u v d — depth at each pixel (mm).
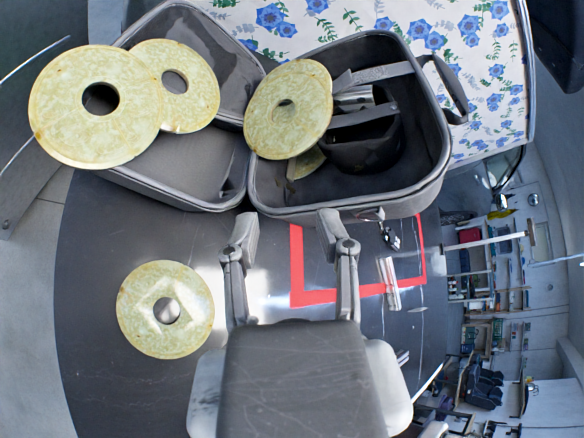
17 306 342
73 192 177
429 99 160
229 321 67
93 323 164
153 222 240
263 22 344
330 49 279
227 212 308
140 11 335
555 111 1392
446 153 138
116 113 128
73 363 130
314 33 375
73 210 175
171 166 250
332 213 125
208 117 220
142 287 210
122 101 131
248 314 75
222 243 293
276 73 267
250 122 270
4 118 180
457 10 237
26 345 321
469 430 780
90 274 177
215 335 255
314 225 252
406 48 187
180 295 236
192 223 273
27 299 386
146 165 220
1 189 265
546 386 1011
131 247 217
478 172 1174
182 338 223
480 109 520
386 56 261
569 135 1238
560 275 2164
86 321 159
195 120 205
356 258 97
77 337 145
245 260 105
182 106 191
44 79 68
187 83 198
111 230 204
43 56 197
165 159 243
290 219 230
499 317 3200
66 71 82
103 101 160
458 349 3308
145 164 219
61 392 355
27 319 362
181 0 172
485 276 3749
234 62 278
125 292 196
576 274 1605
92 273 179
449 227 3740
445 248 894
